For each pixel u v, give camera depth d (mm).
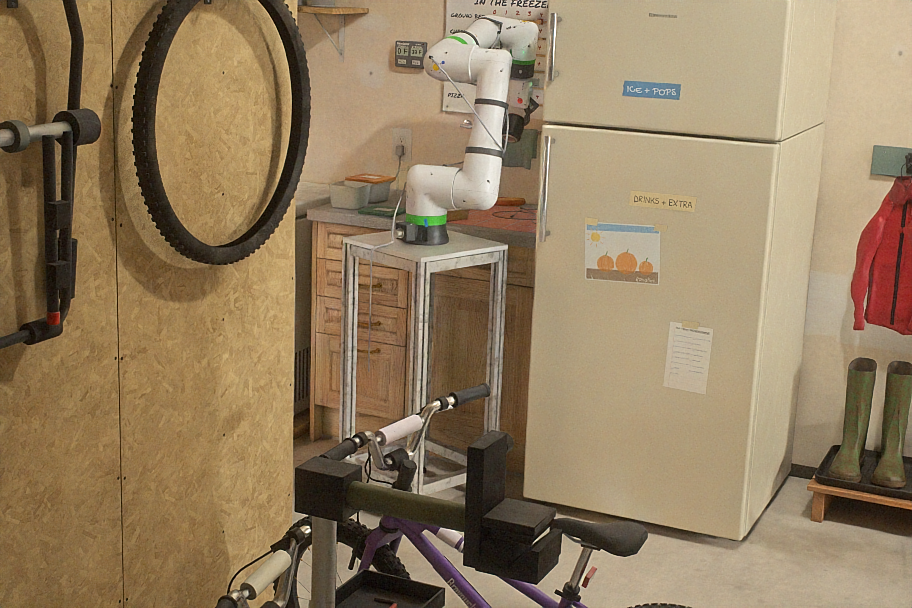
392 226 4555
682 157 4303
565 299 4563
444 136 5522
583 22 4352
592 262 4497
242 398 3587
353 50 5618
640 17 4272
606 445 4604
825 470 4870
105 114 2947
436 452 4984
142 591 3298
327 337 5242
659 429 4514
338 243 5144
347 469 1746
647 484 4570
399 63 5512
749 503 4512
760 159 4202
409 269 4420
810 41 4419
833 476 4743
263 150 3522
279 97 3557
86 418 3023
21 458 2850
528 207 5336
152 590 3335
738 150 4225
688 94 4256
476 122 4501
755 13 4123
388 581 2027
